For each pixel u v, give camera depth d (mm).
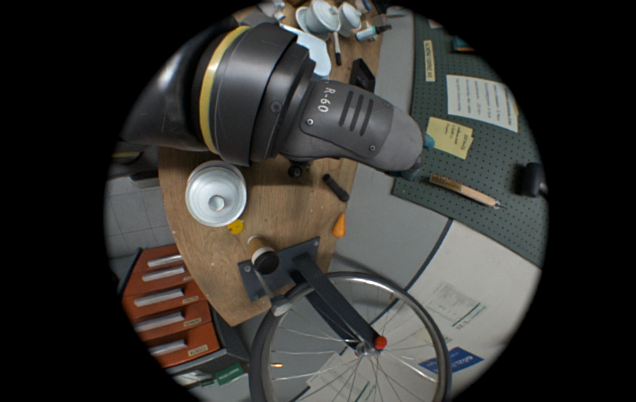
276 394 223
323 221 502
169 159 94
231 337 341
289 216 359
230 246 246
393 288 408
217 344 211
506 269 132
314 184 383
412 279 412
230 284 272
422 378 267
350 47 190
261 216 288
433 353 281
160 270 300
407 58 214
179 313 205
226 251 241
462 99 153
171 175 106
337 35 133
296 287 349
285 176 295
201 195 118
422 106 264
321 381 348
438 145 272
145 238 328
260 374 103
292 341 580
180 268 378
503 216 146
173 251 457
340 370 426
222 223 167
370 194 512
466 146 205
